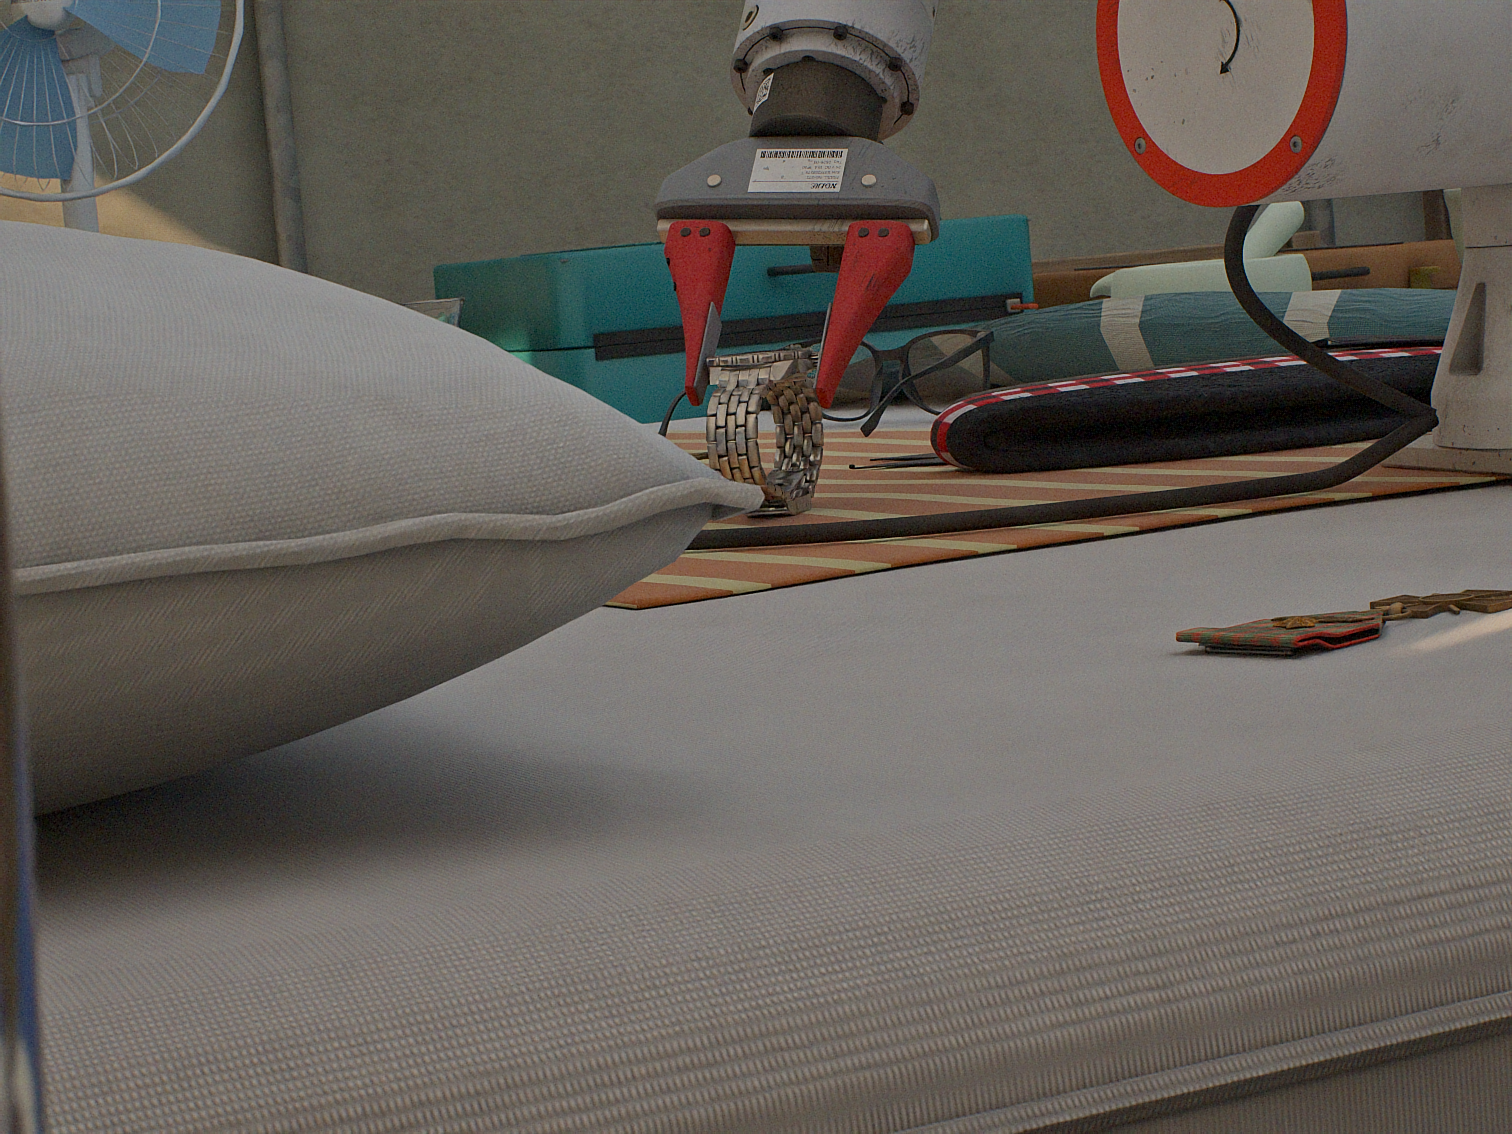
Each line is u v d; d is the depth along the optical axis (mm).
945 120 3885
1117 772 612
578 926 528
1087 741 651
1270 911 566
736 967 527
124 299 601
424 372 595
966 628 850
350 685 592
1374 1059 565
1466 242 1178
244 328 598
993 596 919
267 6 3449
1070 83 3964
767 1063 518
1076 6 3960
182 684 572
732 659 828
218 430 570
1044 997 542
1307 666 728
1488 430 1144
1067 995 544
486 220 3637
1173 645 782
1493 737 622
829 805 604
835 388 1230
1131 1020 546
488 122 3630
